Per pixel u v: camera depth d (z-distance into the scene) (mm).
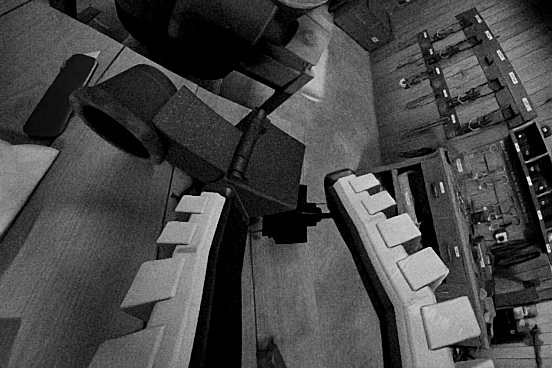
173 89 108
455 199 1073
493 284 781
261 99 1070
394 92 2371
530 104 1514
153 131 75
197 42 297
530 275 779
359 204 52
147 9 190
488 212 1255
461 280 734
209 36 301
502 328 1045
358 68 2446
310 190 1069
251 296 131
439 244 940
